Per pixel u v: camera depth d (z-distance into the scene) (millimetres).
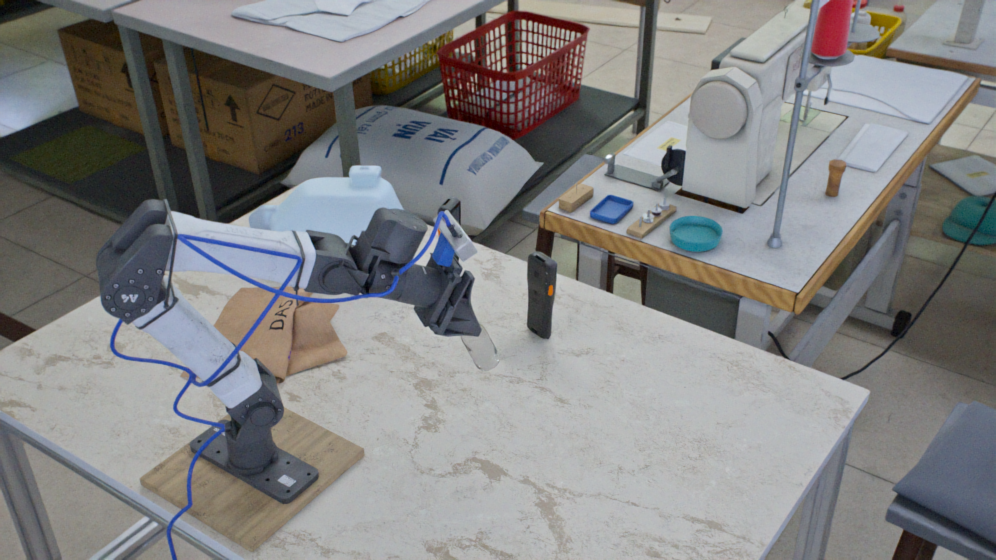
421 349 1783
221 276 1973
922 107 2477
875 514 2467
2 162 3594
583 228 2089
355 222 1935
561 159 3574
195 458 1492
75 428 1638
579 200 2136
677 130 2416
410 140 3212
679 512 1476
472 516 1474
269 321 1786
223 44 2525
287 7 2671
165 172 3097
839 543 2397
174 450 1593
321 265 1368
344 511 1485
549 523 1461
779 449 1577
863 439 2670
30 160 3595
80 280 3296
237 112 3405
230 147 3514
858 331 3034
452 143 3192
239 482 1515
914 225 3077
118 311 1290
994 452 1932
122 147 3671
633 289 3219
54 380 1733
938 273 3267
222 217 3346
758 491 1507
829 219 2091
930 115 2445
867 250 3138
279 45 2519
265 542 1443
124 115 3752
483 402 1670
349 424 1632
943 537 1830
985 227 3001
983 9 2976
